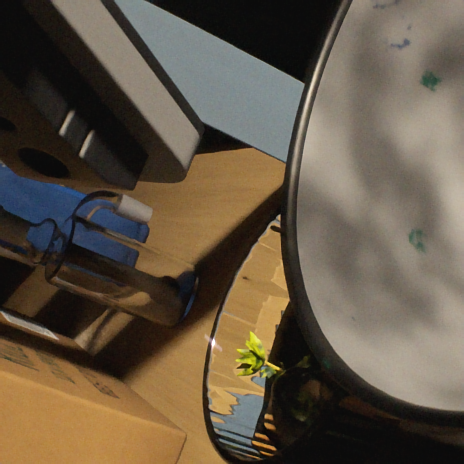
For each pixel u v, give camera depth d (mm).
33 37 82
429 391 106
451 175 147
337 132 136
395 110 143
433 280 136
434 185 145
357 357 104
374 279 127
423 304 130
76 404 426
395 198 139
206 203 567
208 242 537
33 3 79
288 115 381
